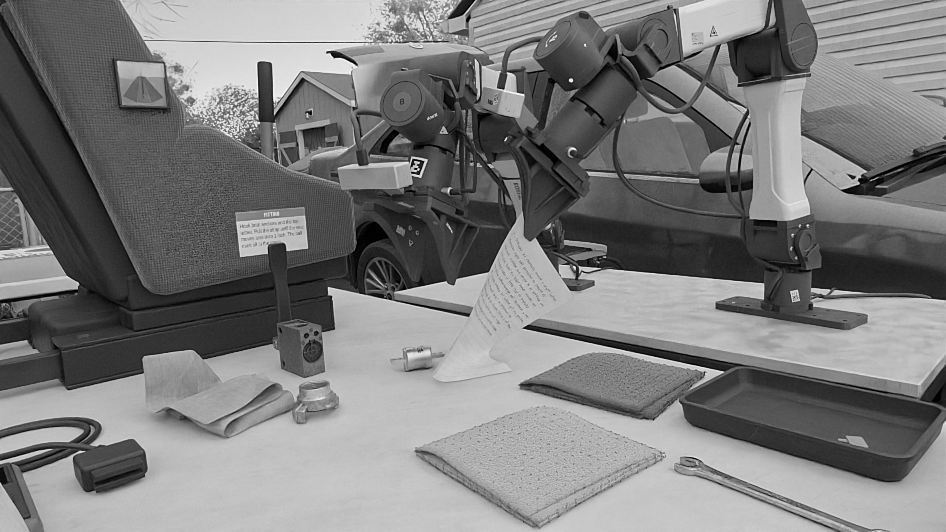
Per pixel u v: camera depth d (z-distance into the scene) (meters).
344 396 0.690
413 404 0.656
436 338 0.912
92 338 0.777
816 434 0.532
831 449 0.476
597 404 0.621
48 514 0.469
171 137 0.770
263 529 0.435
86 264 0.810
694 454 0.515
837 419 0.560
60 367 0.765
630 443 0.521
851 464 0.468
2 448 0.594
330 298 0.984
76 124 0.707
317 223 0.912
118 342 0.787
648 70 0.692
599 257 1.989
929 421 0.532
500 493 0.447
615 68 0.686
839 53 4.540
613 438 0.531
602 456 0.495
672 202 2.015
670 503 0.443
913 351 0.734
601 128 0.701
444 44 4.328
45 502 0.487
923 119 2.682
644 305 1.036
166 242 0.776
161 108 0.753
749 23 0.784
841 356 0.729
